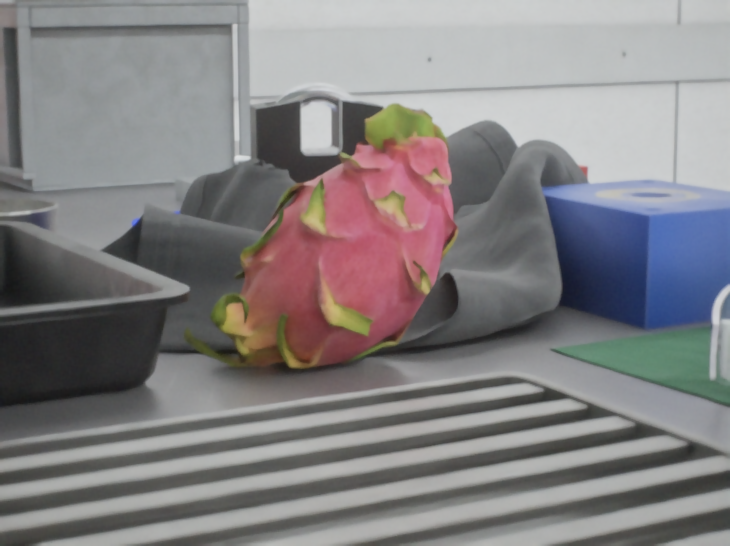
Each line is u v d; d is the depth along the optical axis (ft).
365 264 2.086
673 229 2.393
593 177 13.676
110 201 3.928
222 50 4.308
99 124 4.171
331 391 2.042
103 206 3.836
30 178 4.066
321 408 1.618
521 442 1.481
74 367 1.987
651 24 13.727
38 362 1.959
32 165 4.063
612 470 1.586
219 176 2.847
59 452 1.455
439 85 12.705
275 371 2.151
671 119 13.996
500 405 1.654
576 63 13.324
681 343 2.297
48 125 4.104
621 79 13.579
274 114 2.740
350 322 2.075
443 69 12.700
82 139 4.155
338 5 12.230
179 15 4.194
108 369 2.012
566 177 2.733
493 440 1.488
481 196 2.837
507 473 1.385
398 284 2.113
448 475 1.380
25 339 1.941
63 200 3.953
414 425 1.541
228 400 1.999
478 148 2.871
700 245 2.424
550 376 2.115
